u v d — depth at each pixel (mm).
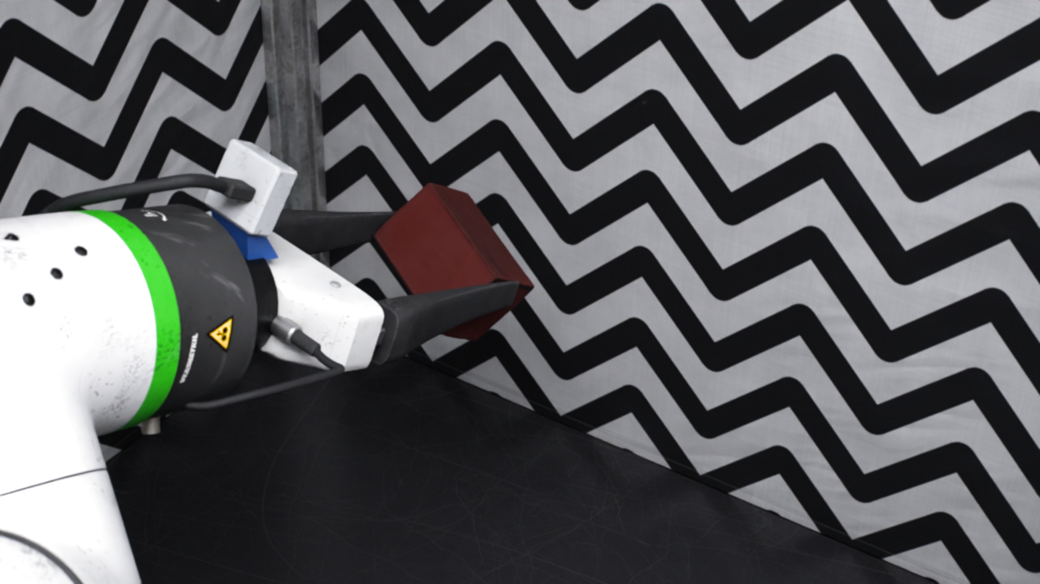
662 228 1114
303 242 927
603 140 1107
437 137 1192
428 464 1217
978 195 967
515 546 1147
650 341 1169
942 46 934
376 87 1203
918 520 1109
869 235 1023
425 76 1171
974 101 939
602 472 1214
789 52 993
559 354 1228
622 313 1172
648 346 1173
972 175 963
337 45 1205
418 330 859
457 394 1287
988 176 957
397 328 837
